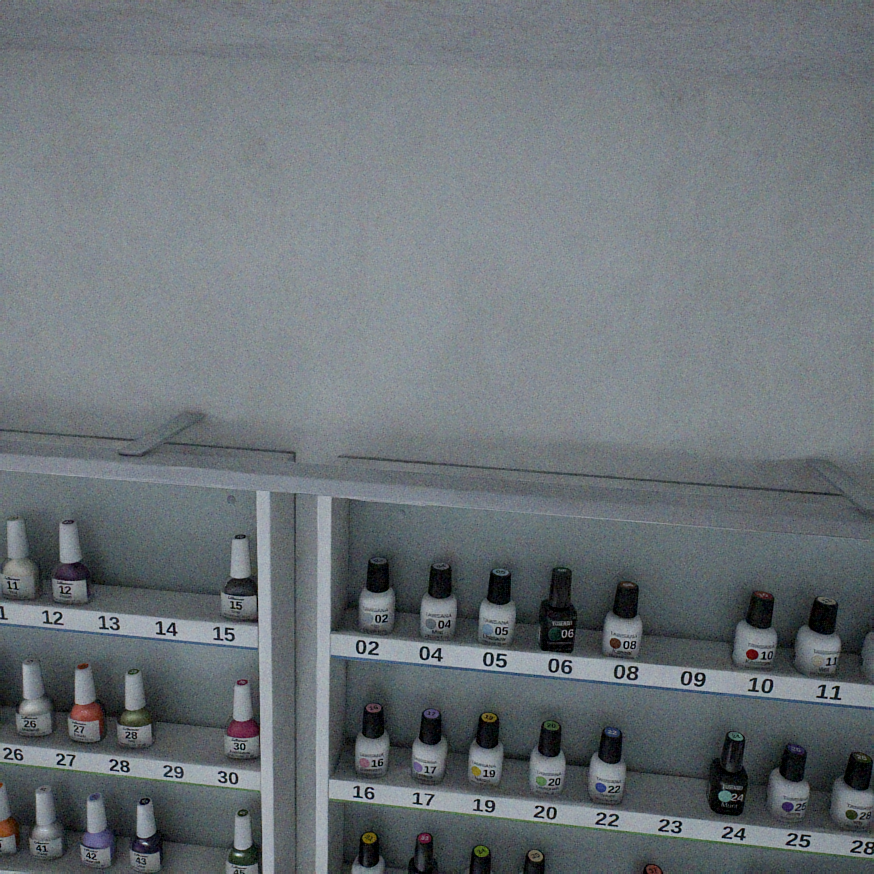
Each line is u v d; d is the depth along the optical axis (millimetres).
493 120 633
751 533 698
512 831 806
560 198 644
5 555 774
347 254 672
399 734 787
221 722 803
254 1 455
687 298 656
